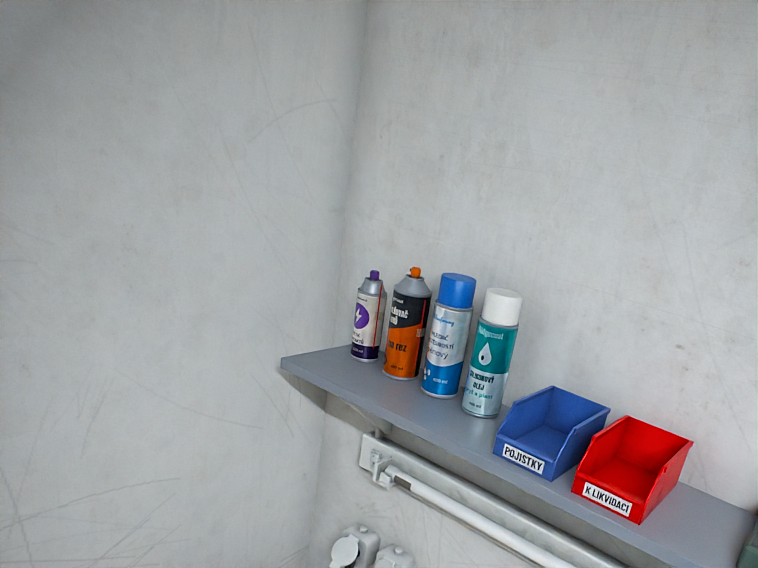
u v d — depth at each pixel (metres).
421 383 1.074
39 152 0.763
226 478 1.200
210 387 1.094
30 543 0.928
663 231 0.881
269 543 1.371
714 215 0.840
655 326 0.915
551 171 0.954
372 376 1.093
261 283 1.103
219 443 1.155
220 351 1.084
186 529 1.165
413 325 1.062
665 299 0.899
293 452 1.328
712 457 0.910
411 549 1.301
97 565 1.035
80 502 0.969
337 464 1.374
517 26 0.936
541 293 1.007
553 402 1.010
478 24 0.970
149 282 0.935
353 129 1.149
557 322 1.002
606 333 0.959
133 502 1.049
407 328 1.062
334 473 1.386
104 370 0.926
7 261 0.776
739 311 0.848
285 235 1.108
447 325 1.008
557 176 0.951
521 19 0.930
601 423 0.955
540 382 1.043
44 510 0.927
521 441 0.949
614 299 0.941
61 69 0.755
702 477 0.924
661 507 0.856
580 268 0.961
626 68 0.862
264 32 0.940
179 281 0.974
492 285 1.055
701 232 0.853
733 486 0.902
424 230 1.110
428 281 1.129
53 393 0.877
